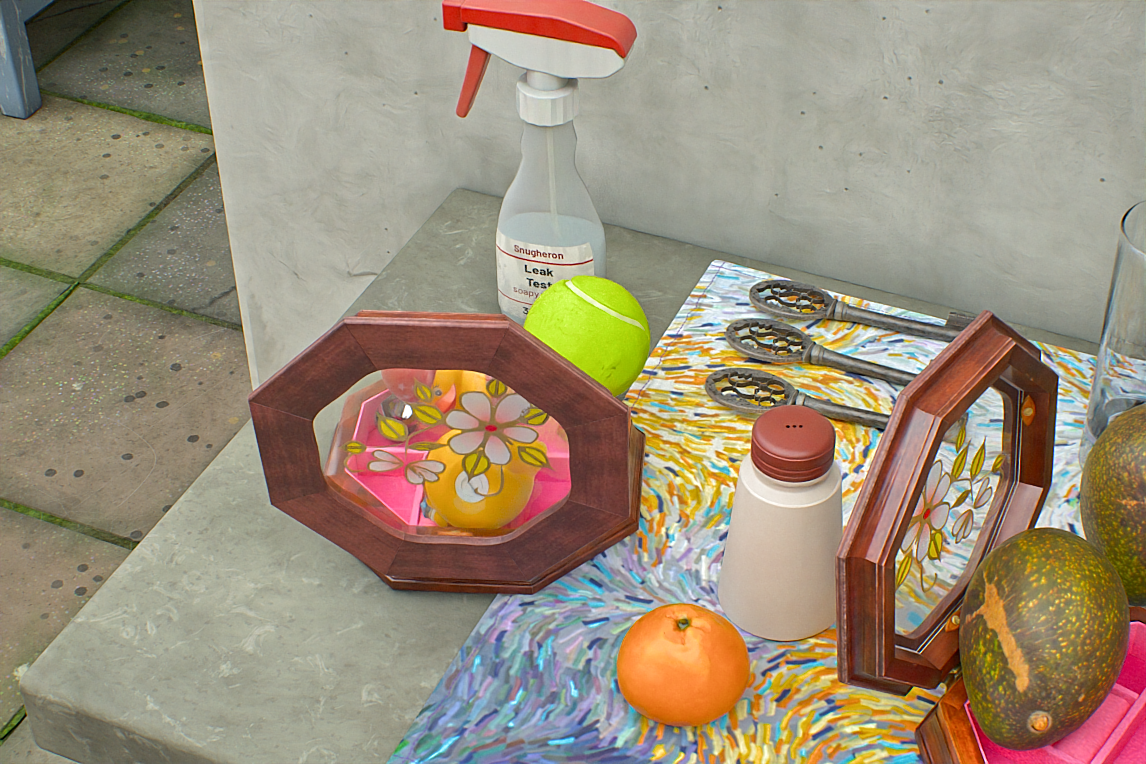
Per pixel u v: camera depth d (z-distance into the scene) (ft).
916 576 3.112
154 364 8.100
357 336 2.659
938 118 3.468
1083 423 3.401
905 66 3.433
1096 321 3.585
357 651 3.007
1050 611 2.637
